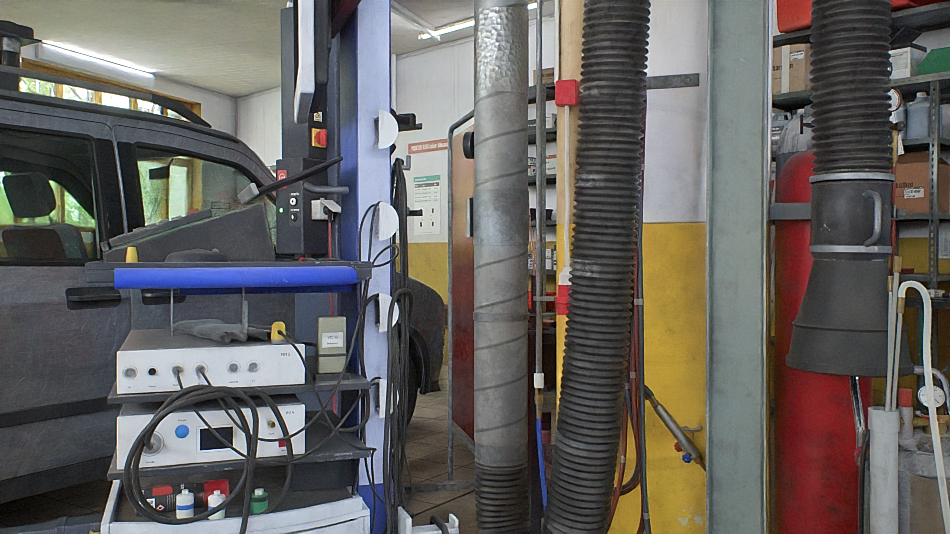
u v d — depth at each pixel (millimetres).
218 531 1362
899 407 1718
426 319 5146
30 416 3176
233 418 1362
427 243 8636
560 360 2414
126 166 3550
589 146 1997
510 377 2433
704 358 2277
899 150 4805
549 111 7427
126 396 1348
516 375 2442
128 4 7135
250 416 1419
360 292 1579
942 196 4911
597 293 2001
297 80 1583
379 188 1608
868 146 1774
